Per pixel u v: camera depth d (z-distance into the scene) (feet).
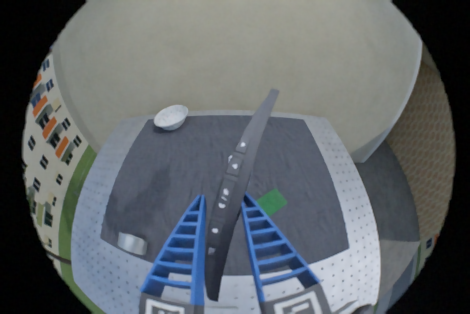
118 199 1.344
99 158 1.761
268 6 1.174
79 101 1.828
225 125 2.366
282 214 1.412
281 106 2.801
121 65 1.658
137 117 2.584
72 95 1.524
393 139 5.425
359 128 3.158
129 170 1.669
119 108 2.490
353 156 4.355
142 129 2.289
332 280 0.794
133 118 2.568
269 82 2.364
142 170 1.693
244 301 0.764
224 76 2.266
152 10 0.965
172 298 0.690
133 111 2.651
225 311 0.646
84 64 1.110
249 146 0.298
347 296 0.537
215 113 2.609
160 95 2.448
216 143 2.080
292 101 2.684
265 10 1.244
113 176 1.565
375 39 0.969
